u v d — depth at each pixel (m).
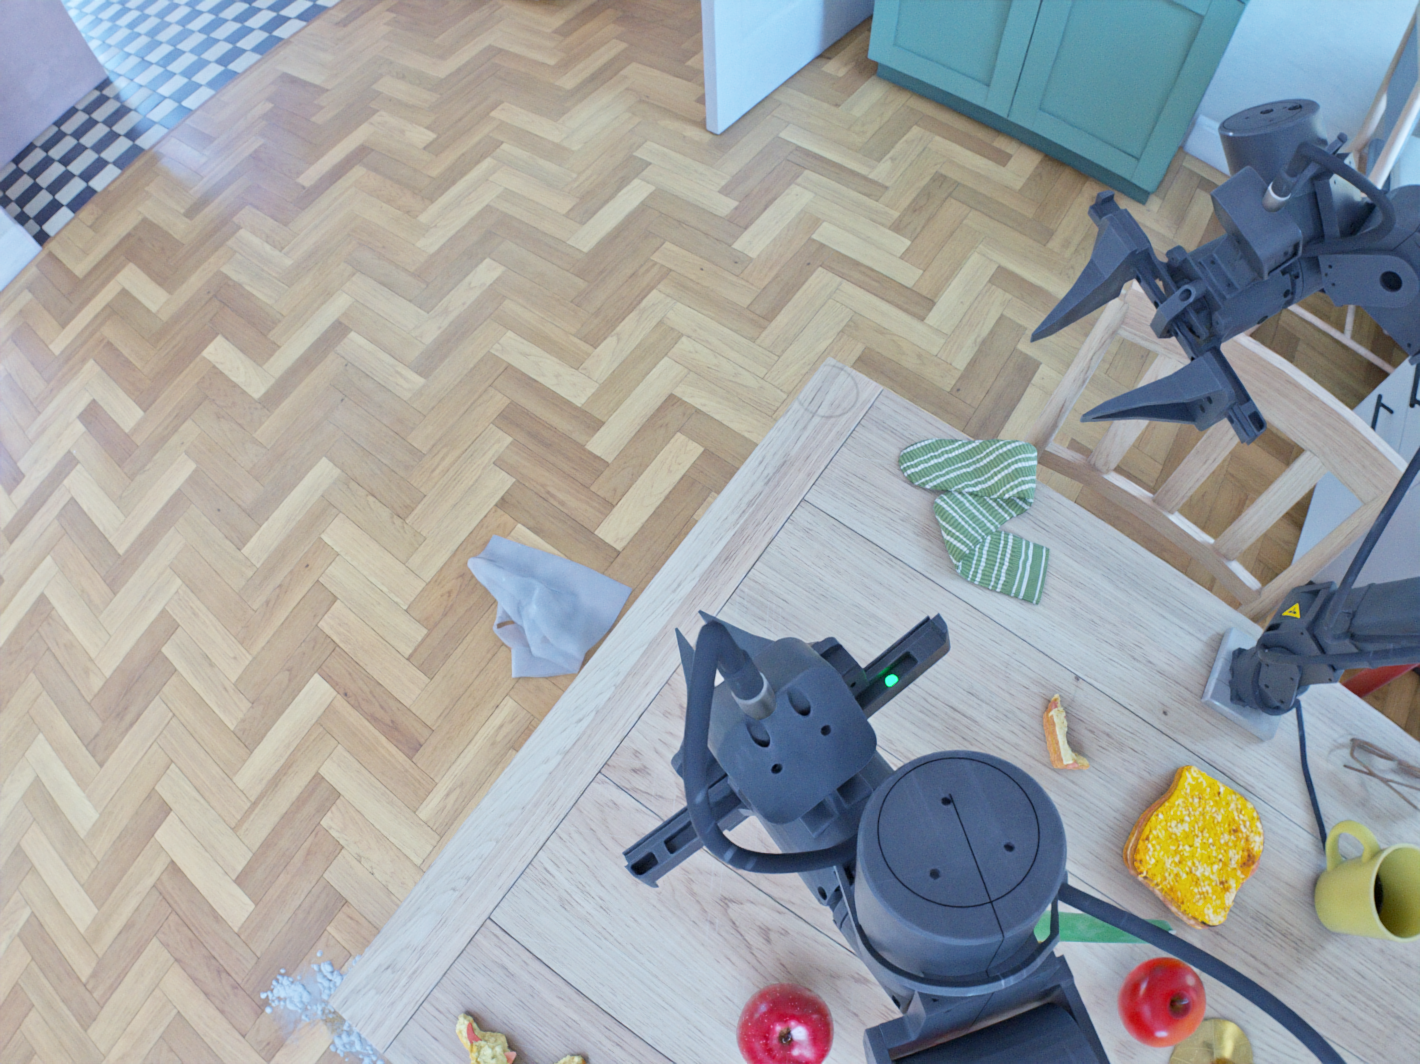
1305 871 0.631
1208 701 0.690
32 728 1.476
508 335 1.818
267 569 1.609
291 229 2.008
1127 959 0.615
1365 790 0.655
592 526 1.622
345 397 1.772
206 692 1.506
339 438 1.729
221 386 1.806
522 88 2.194
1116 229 0.417
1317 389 0.714
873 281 1.847
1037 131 1.928
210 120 2.262
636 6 2.355
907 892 0.215
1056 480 1.632
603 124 2.104
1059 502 0.787
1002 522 0.775
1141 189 1.916
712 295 1.841
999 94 1.909
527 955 0.639
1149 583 0.750
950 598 0.751
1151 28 1.506
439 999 0.624
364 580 1.592
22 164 2.299
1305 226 0.378
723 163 2.021
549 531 1.621
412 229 1.974
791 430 0.826
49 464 1.748
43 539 1.662
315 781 1.434
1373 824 0.641
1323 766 0.668
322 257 1.955
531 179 2.025
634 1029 0.613
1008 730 0.701
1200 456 0.878
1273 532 1.570
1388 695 1.414
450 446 1.707
